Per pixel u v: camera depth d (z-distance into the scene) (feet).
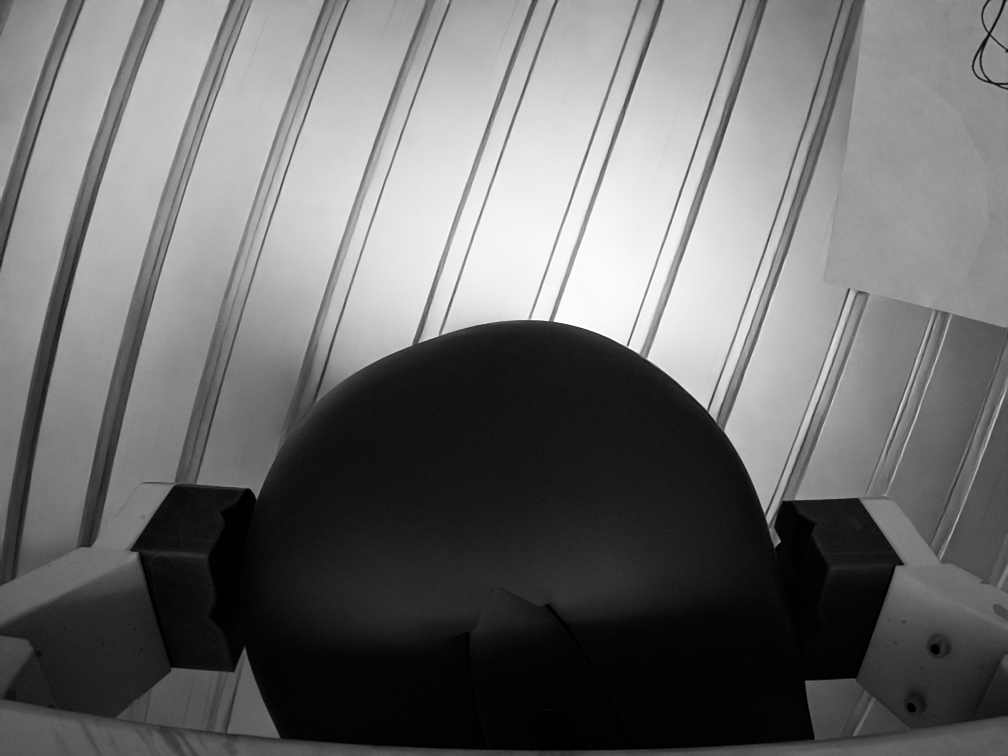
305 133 1.080
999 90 1.063
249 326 1.114
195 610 0.272
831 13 1.053
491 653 0.245
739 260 1.101
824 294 1.106
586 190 1.128
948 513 1.172
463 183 1.089
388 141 1.119
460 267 1.142
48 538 1.157
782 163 1.083
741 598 0.259
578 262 1.102
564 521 0.254
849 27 1.077
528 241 1.099
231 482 1.143
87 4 1.051
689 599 0.254
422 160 1.085
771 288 1.110
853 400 1.125
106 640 0.251
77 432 1.135
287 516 0.271
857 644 0.282
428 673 0.246
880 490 1.156
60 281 1.118
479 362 0.296
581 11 1.057
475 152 1.083
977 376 1.120
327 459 0.280
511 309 1.111
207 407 1.169
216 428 1.133
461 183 1.089
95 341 1.117
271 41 1.062
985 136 1.073
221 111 1.075
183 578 0.265
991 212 1.087
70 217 1.093
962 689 0.243
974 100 1.066
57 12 1.051
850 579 0.268
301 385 1.139
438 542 0.254
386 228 1.097
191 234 1.097
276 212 1.094
